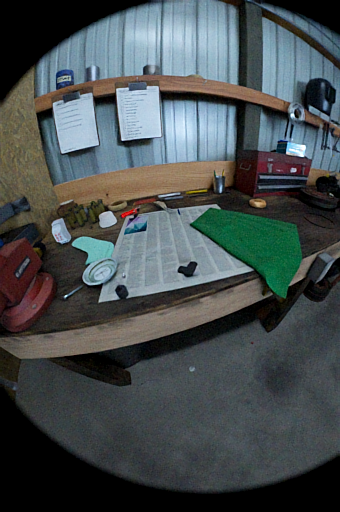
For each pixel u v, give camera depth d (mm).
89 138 554
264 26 449
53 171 635
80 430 383
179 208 697
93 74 392
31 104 308
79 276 330
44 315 223
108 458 290
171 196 866
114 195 778
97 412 518
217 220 585
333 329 976
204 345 980
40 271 331
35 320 205
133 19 280
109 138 691
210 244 453
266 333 1036
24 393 396
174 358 894
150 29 364
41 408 381
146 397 663
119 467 260
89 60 369
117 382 618
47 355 240
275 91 833
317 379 692
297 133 1098
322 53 606
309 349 882
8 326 159
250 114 809
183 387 737
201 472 307
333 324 1014
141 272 353
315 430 421
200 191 916
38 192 563
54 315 229
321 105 759
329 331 969
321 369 741
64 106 407
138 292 303
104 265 356
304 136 1150
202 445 448
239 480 251
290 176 862
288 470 250
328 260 425
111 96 556
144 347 900
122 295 279
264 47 576
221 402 661
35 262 262
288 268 378
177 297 298
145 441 438
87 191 698
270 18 383
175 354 919
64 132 479
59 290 285
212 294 322
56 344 231
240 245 443
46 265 355
